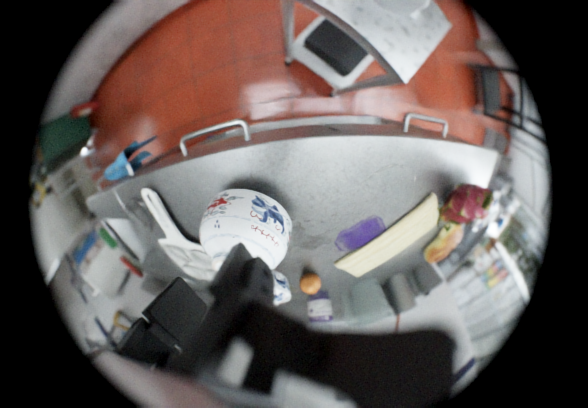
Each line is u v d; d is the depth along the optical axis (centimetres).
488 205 7.9
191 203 19.2
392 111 79.8
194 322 5.4
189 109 79.4
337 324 34.7
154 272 43.5
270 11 43.5
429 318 24.1
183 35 44.5
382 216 20.6
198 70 64.1
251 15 44.5
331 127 25.4
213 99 77.7
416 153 14.5
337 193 18.1
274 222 13.9
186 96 73.6
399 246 24.9
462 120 68.6
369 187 17.6
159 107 74.1
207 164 15.8
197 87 71.2
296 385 18.1
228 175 16.7
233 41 55.4
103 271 27.8
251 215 12.8
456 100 59.8
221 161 15.6
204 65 62.7
